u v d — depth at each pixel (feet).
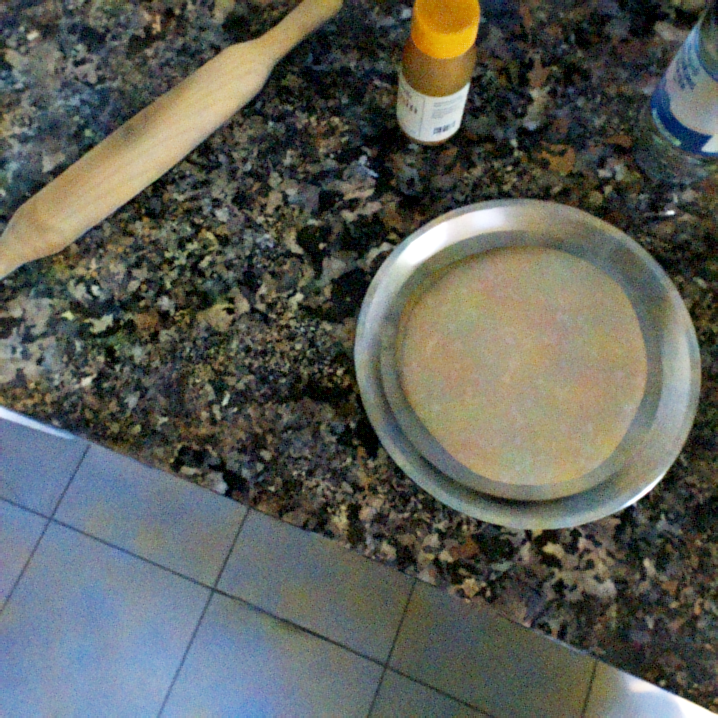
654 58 1.565
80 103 1.549
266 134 1.525
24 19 1.608
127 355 1.390
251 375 1.376
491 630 3.930
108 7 1.617
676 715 3.817
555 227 1.432
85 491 4.162
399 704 3.833
